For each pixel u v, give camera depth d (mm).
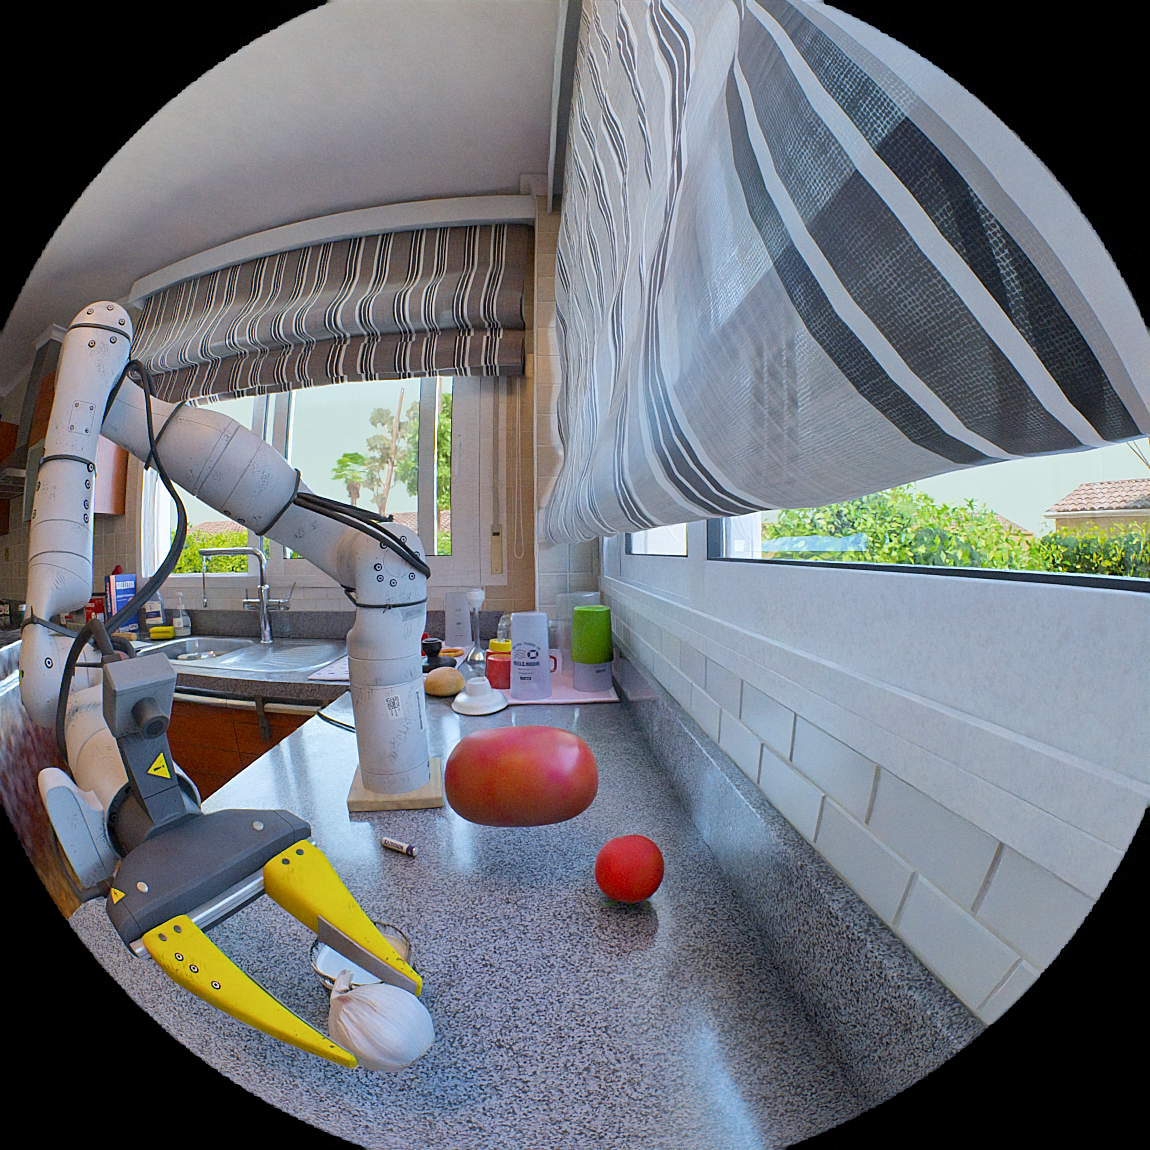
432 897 352
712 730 491
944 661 186
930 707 181
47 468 206
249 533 1613
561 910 344
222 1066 77
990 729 142
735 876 354
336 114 869
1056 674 117
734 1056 172
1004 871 113
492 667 1015
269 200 1200
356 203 1370
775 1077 143
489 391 1616
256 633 1570
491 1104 140
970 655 168
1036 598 131
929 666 196
